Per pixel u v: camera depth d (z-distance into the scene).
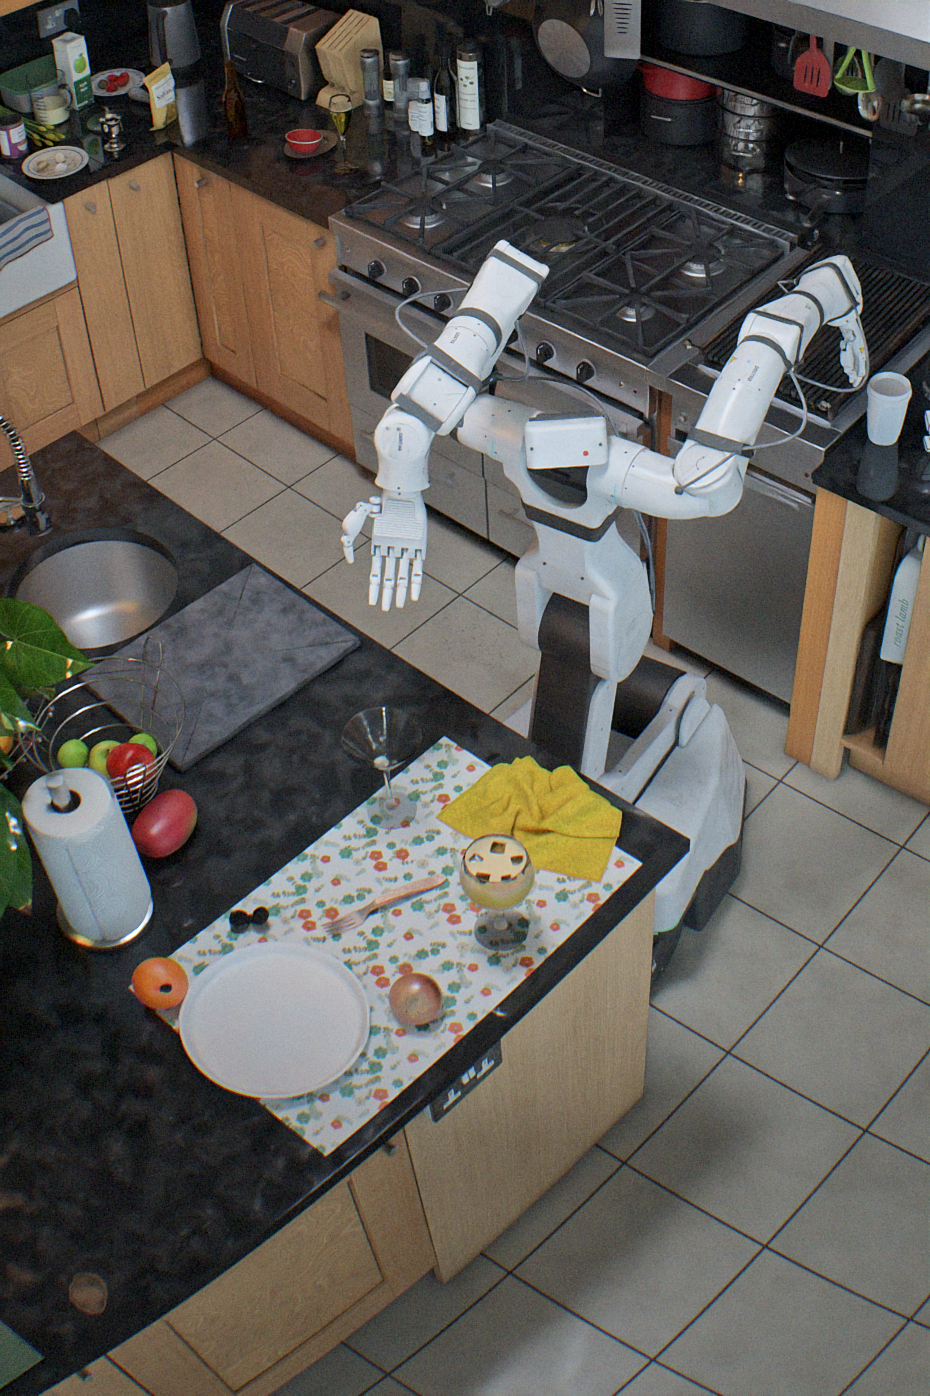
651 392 3.367
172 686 2.471
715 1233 2.359
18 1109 1.738
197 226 4.353
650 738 2.941
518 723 3.087
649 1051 2.747
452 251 3.749
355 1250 1.935
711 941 2.990
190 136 4.258
